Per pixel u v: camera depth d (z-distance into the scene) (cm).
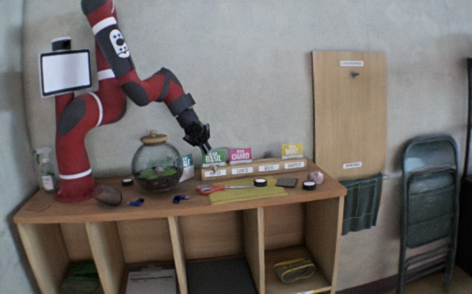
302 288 128.8
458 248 171.3
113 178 143.0
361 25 145.2
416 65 153.7
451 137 163.1
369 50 148.6
